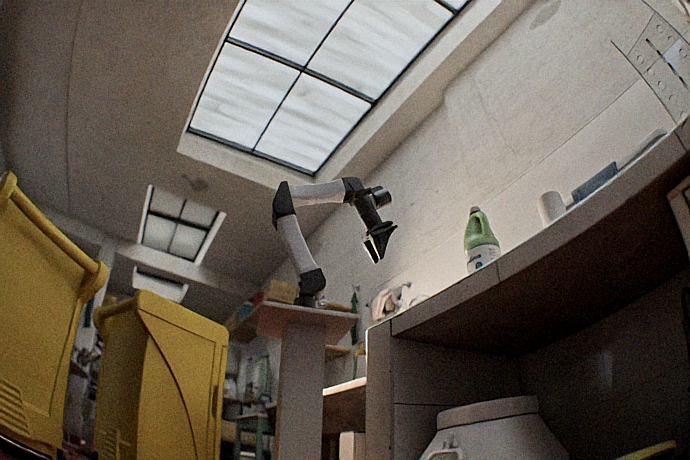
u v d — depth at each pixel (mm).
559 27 1592
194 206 4152
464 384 1107
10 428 762
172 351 1893
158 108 2603
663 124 963
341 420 1611
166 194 3947
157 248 4910
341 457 1501
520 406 718
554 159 1480
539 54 1708
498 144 1850
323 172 3518
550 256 699
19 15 1547
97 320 2142
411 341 1086
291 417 807
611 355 959
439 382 1060
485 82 2084
